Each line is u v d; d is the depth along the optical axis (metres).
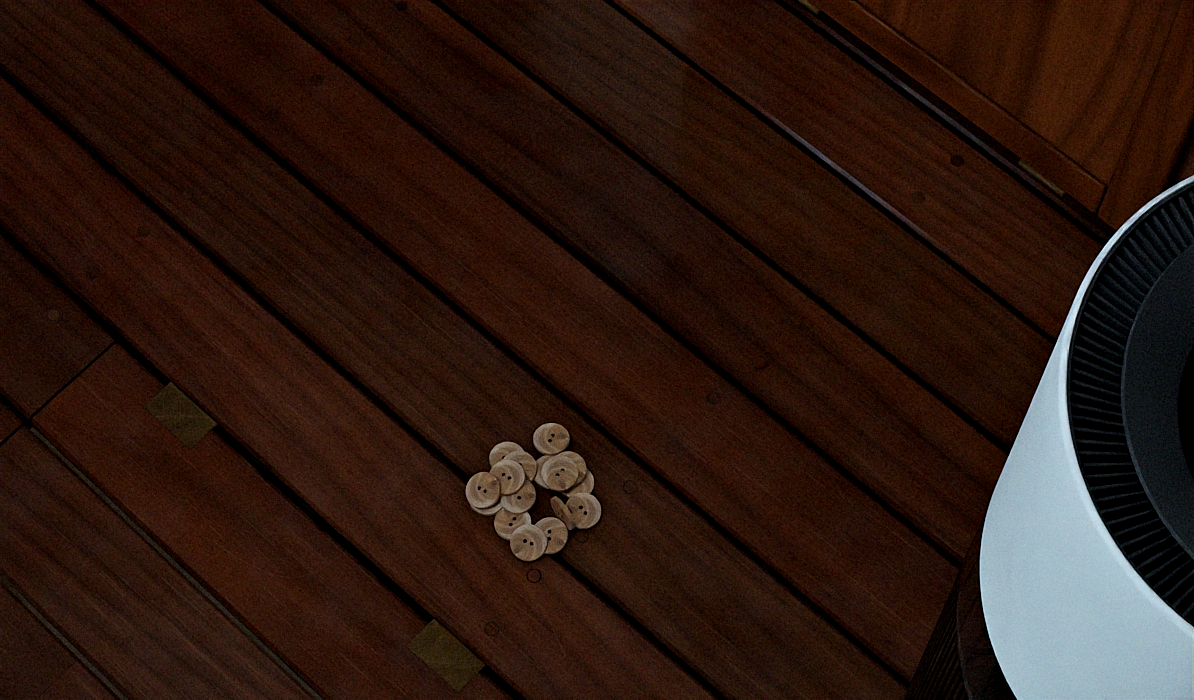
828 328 1.981
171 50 2.106
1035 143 1.898
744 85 2.092
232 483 1.914
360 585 1.874
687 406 1.947
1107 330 0.912
